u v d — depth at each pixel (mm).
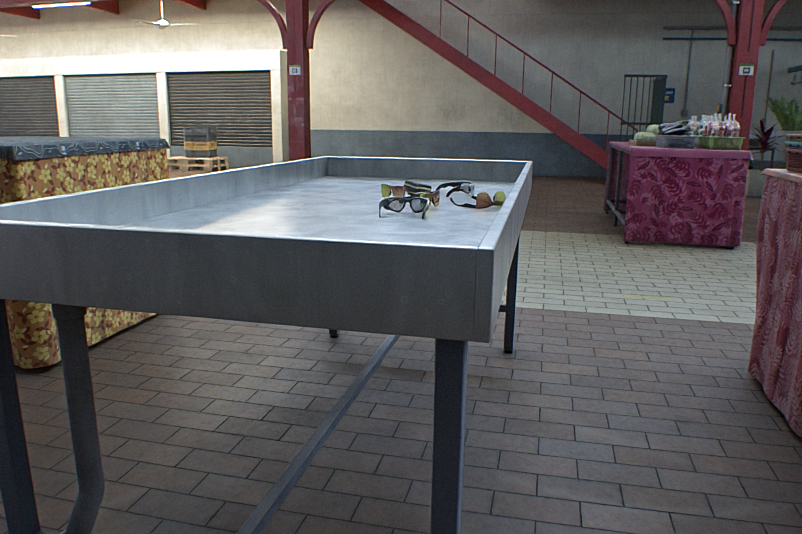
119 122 14999
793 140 2469
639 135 6296
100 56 14644
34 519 1252
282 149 14139
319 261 891
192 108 14482
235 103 14224
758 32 8887
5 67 15314
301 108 10713
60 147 2668
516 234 1517
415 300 871
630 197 5650
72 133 15370
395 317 884
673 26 12019
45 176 2599
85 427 1244
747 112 9157
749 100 9115
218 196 2036
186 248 936
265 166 2365
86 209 1441
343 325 905
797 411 2130
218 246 923
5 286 1033
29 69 15167
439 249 847
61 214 1364
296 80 10624
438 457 973
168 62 14283
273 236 902
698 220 5543
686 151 5453
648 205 5624
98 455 1278
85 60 14758
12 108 15618
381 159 2975
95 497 1282
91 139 2977
